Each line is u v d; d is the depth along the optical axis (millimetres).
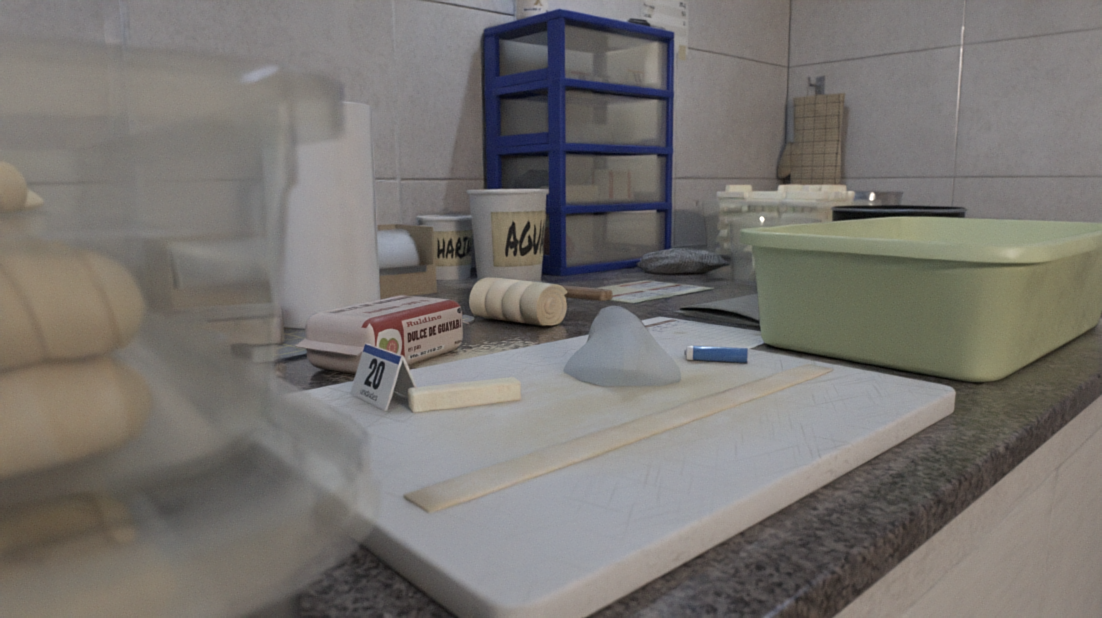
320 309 720
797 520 308
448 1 1187
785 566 271
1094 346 622
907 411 405
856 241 537
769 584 259
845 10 1736
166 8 828
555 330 719
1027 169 1490
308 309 719
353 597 254
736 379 474
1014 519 501
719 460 337
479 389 424
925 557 385
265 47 908
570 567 244
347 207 718
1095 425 637
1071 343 635
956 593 435
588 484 312
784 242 581
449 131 1218
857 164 1761
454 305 618
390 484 314
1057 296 562
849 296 562
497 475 318
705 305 780
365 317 542
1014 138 1501
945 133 1602
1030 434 422
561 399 436
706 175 1690
